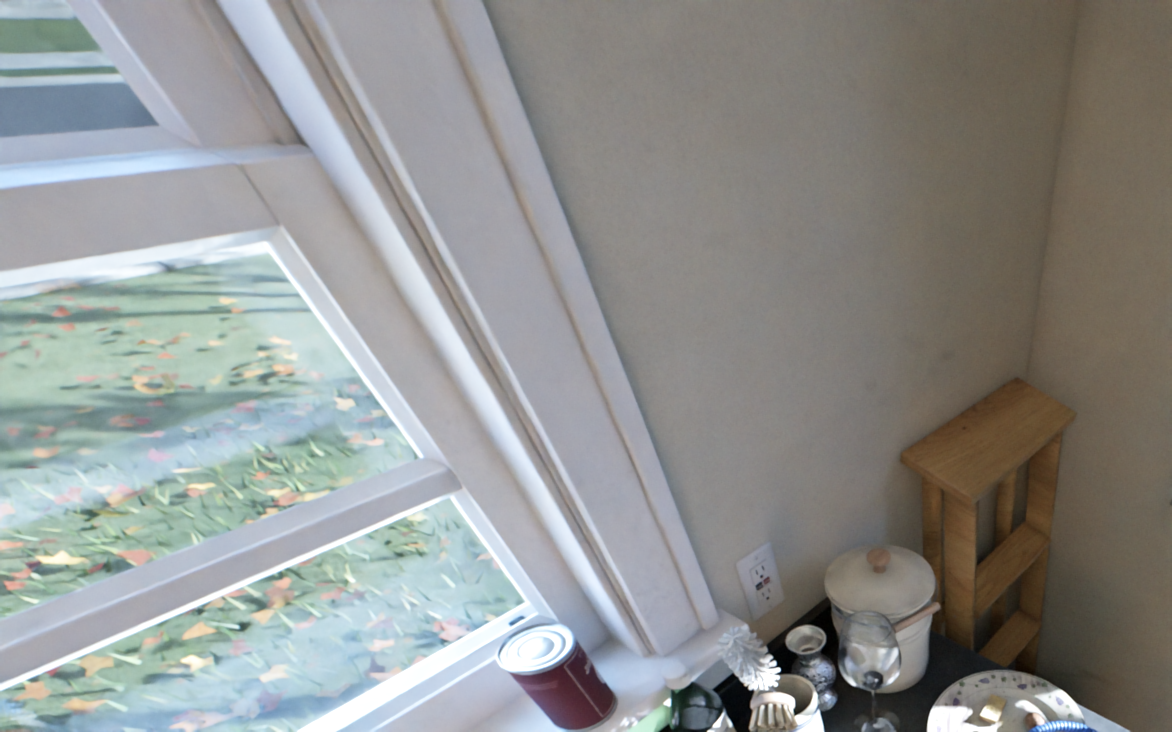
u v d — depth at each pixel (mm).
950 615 1271
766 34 535
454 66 378
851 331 793
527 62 416
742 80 537
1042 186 998
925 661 1031
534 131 437
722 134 544
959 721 974
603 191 489
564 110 445
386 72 357
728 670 889
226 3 342
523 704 710
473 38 374
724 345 647
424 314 463
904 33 649
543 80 428
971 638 1296
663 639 754
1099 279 1086
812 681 925
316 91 351
